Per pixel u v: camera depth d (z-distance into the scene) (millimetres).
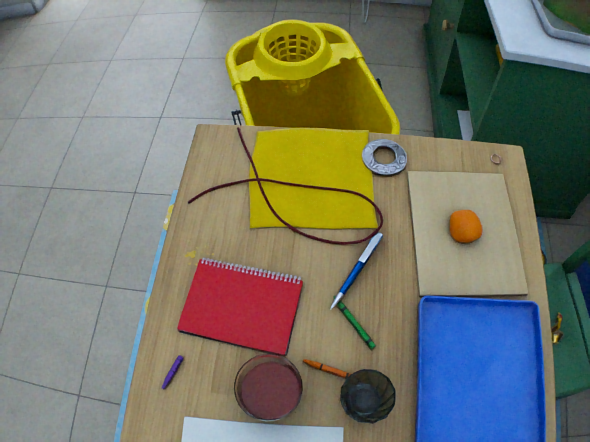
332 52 1084
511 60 839
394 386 574
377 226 691
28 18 2043
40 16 2036
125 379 1135
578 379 779
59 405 1099
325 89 1327
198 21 1872
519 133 1025
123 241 1344
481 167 740
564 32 808
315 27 1079
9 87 1761
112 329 1206
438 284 635
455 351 589
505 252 654
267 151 773
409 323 616
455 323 608
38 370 1148
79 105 1656
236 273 656
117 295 1257
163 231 1353
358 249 676
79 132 1583
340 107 1304
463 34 1250
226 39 1793
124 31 1879
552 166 1112
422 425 543
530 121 982
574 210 1268
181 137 1536
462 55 1201
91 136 1568
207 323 624
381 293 640
